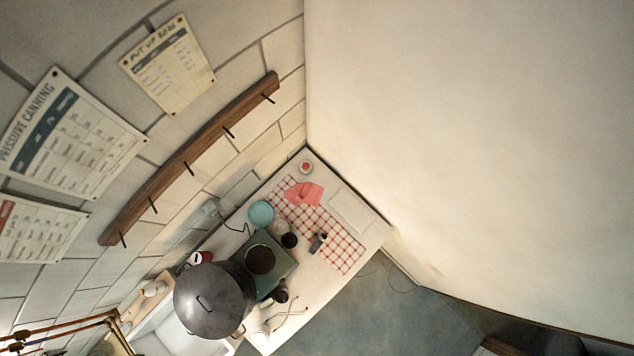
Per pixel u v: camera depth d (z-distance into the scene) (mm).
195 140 562
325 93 767
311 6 477
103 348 873
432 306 1751
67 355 632
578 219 266
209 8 332
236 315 790
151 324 1048
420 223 929
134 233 631
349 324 1733
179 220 830
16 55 123
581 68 149
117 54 263
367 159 901
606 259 220
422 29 328
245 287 897
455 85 362
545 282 440
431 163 594
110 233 497
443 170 571
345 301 1790
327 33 521
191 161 607
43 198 280
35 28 127
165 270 1027
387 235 1206
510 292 647
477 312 1704
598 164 188
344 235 1203
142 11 245
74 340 633
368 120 693
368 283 1830
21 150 194
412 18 325
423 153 593
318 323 1739
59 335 442
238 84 563
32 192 247
